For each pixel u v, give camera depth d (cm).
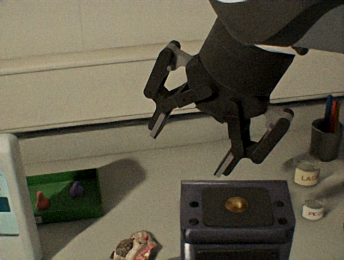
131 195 78.0
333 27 24.3
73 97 77.3
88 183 80.5
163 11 78.6
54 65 74.1
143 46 79.4
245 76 41.3
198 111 88.9
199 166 84.5
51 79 75.1
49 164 85.8
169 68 46.8
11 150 55.3
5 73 73.1
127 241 65.5
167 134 88.3
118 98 79.0
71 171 80.1
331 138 82.0
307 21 23.1
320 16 22.7
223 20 26.5
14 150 56.3
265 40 24.8
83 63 74.9
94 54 76.9
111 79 77.1
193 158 86.6
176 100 47.9
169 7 78.4
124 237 69.7
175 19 79.6
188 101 47.4
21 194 58.4
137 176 82.3
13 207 58.8
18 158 57.5
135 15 78.0
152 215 73.7
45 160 85.9
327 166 83.6
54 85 75.7
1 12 73.4
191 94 46.8
